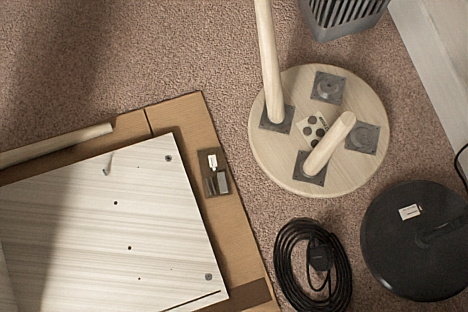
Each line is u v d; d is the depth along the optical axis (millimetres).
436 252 1095
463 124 1107
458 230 1109
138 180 1116
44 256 1073
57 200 1100
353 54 1226
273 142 1146
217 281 1073
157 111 1171
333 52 1225
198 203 1125
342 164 1139
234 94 1192
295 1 1253
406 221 1109
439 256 1094
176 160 1129
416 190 1127
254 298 1083
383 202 1119
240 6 1245
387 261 1089
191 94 1183
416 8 1136
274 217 1130
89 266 1071
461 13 1017
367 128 1157
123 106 1177
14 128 1157
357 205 1142
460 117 1110
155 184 1115
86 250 1078
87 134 1130
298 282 1099
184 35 1222
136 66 1200
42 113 1167
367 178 1134
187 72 1201
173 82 1194
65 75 1189
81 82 1187
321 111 1166
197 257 1083
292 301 1086
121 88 1187
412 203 1119
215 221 1118
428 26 1114
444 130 1189
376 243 1097
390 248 1095
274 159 1137
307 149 1145
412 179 1160
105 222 1093
